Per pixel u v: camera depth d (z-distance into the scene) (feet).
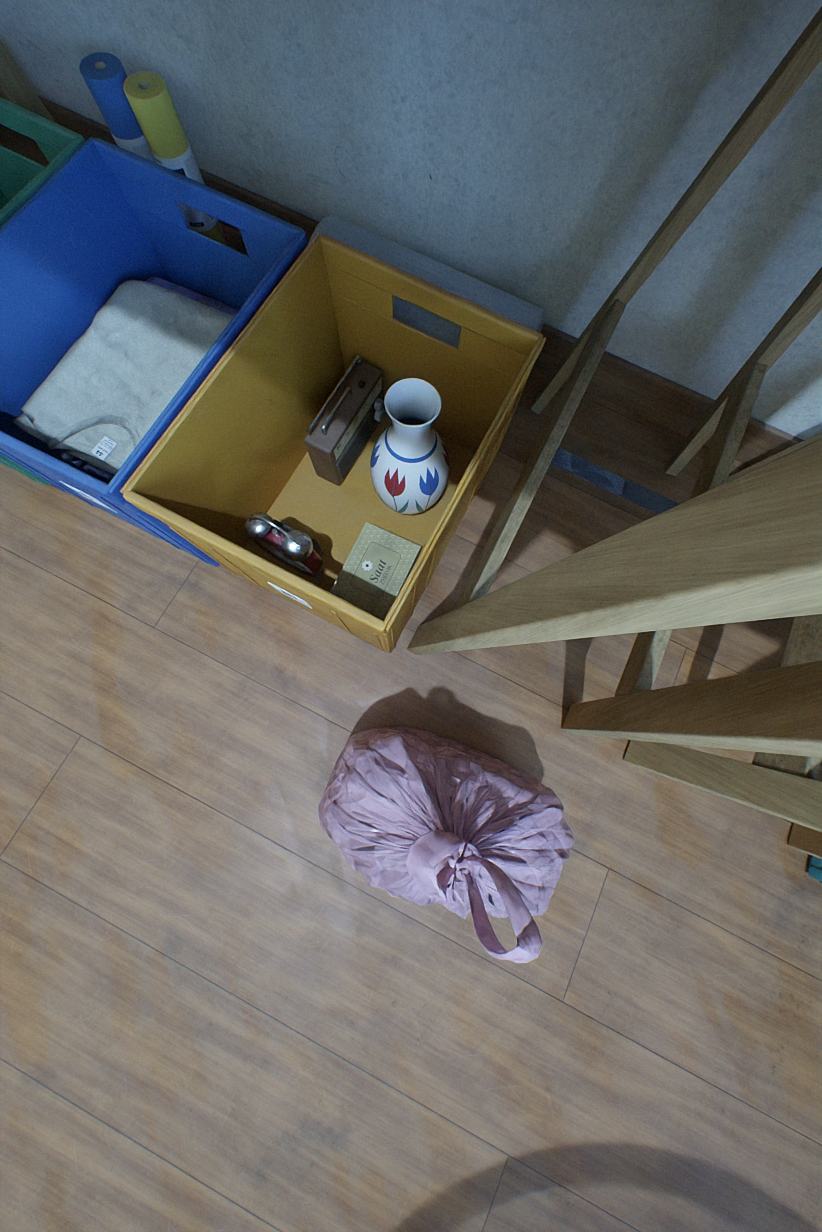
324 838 1.804
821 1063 1.708
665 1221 1.572
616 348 2.105
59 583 1.993
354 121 1.755
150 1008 1.642
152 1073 1.597
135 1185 1.522
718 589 0.347
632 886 1.820
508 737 1.934
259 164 2.110
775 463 0.354
